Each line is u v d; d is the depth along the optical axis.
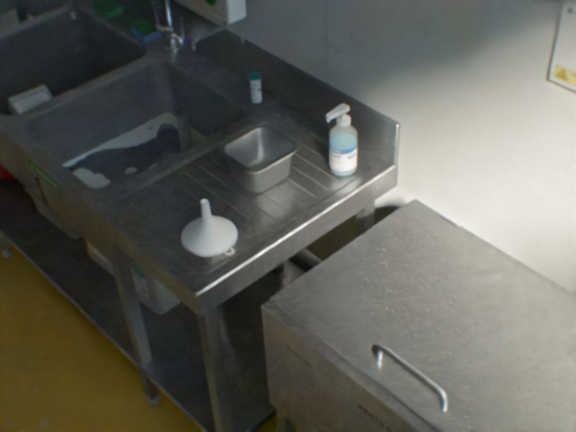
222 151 2.220
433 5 1.932
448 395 1.749
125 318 2.830
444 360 1.817
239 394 2.586
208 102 2.666
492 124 1.978
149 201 2.236
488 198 2.112
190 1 2.696
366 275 2.012
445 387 1.765
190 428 2.760
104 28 2.961
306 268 2.991
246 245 2.100
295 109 2.521
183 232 2.117
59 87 3.139
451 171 2.166
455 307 1.929
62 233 3.153
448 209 2.249
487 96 1.946
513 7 1.769
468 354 1.827
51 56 3.056
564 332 1.865
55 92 3.137
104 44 3.018
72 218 2.552
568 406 1.721
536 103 1.849
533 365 1.800
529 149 1.930
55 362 2.980
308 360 1.927
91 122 2.689
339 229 2.702
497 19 1.815
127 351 2.724
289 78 2.470
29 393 2.883
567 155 1.856
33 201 3.296
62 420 2.798
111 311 2.855
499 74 1.887
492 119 1.970
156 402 2.829
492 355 1.823
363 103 2.297
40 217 3.224
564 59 1.732
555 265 2.052
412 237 2.105
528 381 1.770
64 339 3.057
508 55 1.841
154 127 2.812
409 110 2.171
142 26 2.854
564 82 1.761
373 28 2.120
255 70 2.582
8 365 2.976
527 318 1.898
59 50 3.067
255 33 2.514
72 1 2.700
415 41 2.032
